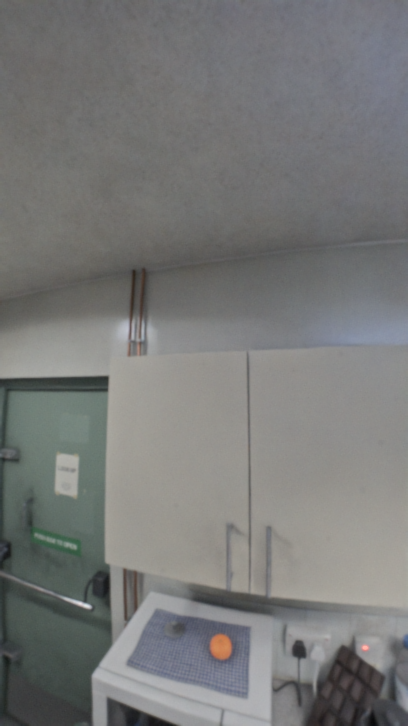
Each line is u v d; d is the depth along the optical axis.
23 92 0.405
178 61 0.378
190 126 0.503
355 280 0.899
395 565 0.492
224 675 0.558
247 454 0.617
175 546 0.629
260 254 1.012
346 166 0.588
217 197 0.716
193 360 0.691
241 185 0.670
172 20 0.320
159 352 1.068
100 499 1.173
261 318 0.974
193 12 0.311
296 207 0.747
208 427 0.653
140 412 0.711
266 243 0.940
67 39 0.335
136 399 0.720
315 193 0.687
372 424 0.552
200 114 0.477
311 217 0.788
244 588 0.568
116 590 0.964
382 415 0.549
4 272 1.110
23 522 1.213
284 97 0.436
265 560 0.567
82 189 0.670
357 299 0.888
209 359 0.680
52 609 1.158
